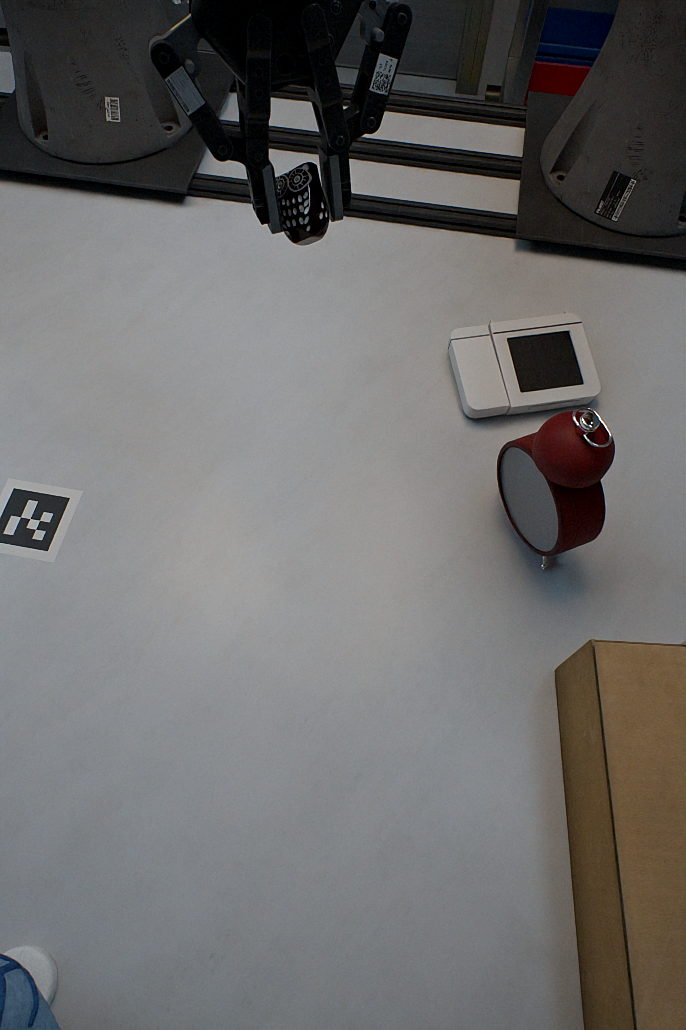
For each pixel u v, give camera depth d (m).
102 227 0.838
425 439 0.705
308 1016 0.484
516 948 0.504
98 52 0.763
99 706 0.579
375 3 0.336
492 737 0.572
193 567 0.637
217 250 0.823
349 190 0.393
